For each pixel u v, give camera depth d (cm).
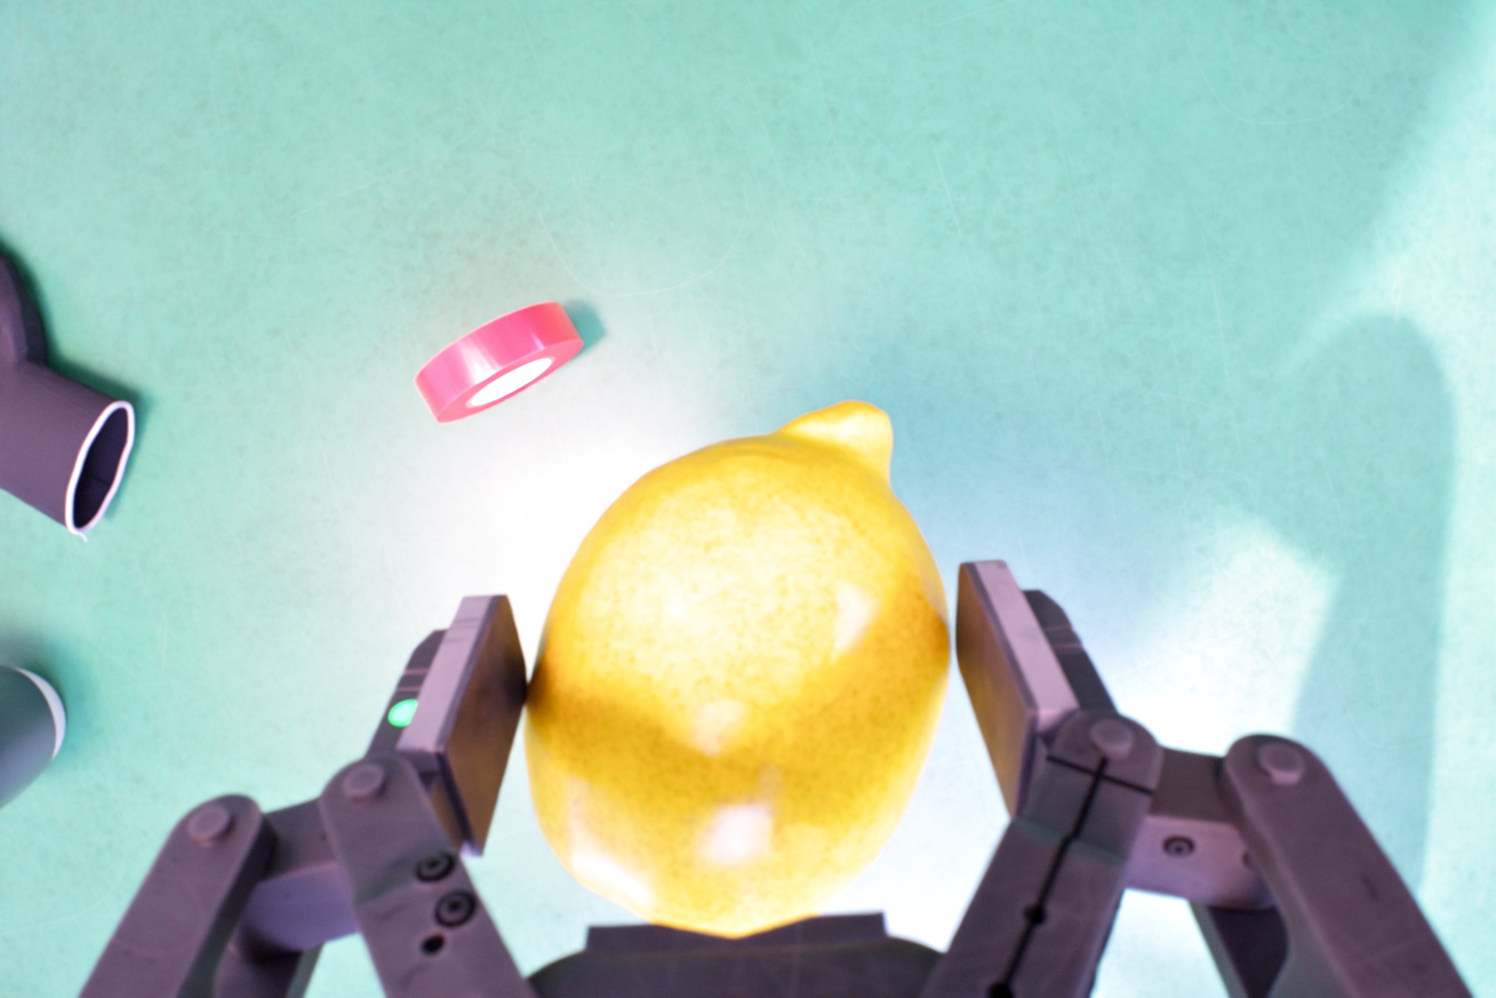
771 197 42.0
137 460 43.6
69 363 43.4
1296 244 41.5
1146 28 41.0
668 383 42.7
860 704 13.1
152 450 43.6
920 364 42.4
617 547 14.2
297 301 42.9
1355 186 41.2
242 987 10.2
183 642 44.2
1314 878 8.2
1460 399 41.8
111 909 45.5
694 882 13.0
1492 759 43.0
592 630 13.6
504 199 42.3
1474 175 41.0
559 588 15.2
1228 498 42.5
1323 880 8.2
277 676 44.2
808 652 12.8
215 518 43.7
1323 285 41.6
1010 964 7.4
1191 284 41.8
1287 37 40.8
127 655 44.4
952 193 41.8
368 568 43.7
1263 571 42.7
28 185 42.8
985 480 42.7
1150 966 44.2
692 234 42.2
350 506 43.5
